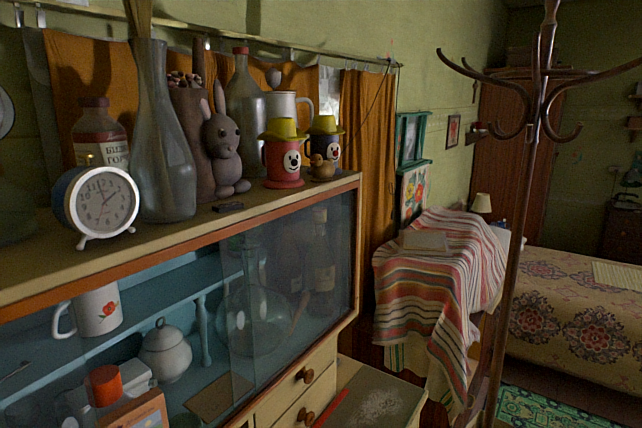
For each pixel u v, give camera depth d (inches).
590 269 98.09
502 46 150.23
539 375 92.42
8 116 18.89
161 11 31.09
